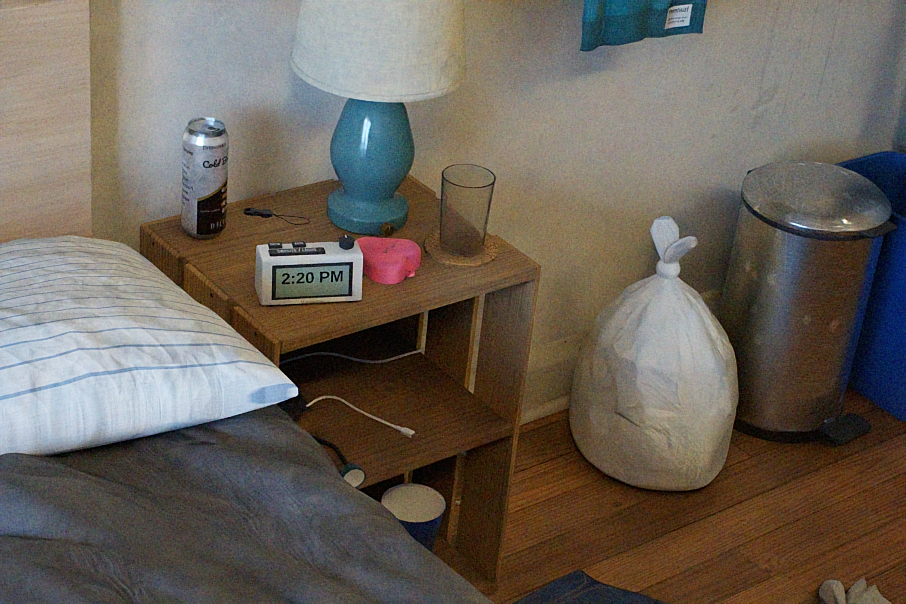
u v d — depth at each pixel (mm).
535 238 2889
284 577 1629
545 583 2668
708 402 2818
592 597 2639
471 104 2661
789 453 3033
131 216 2373
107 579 1526
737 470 2974
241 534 1708
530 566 2700
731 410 2854
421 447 2420
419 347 2647
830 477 2982
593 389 2867
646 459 2827
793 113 3154
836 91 3201
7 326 1765
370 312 2208
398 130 2326
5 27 2070
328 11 2195
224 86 2368
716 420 2830
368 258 2279
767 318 2955
